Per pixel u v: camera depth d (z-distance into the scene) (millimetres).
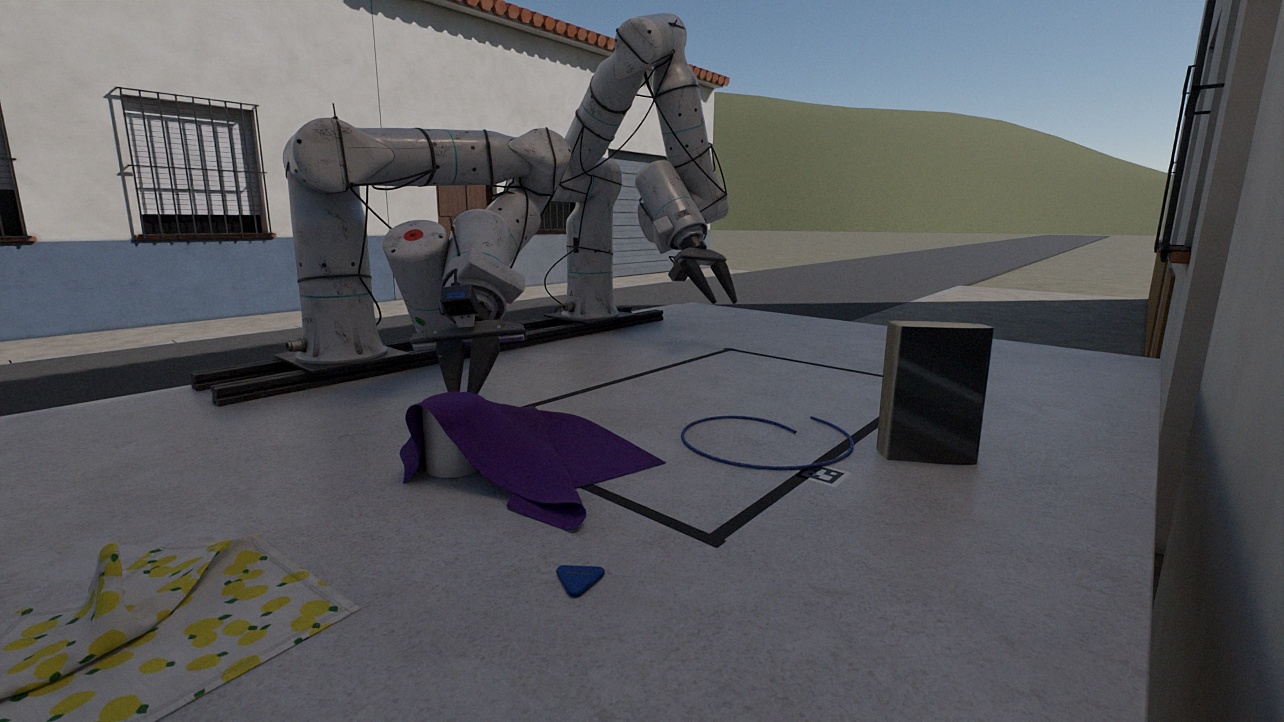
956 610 468
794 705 375
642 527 590
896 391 741
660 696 382
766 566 525
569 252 1559
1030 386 1102
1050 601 480
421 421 711
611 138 1425
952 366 724
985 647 428
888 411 756
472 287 806
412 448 733
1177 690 816
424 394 1023
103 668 399
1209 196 1795
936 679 398
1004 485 689
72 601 470
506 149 1155
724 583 500
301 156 955
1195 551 876
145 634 432
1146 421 914
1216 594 684
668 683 392
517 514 613
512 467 673
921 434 745
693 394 1035
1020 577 512
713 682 394
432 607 467
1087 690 389
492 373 1163
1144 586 501
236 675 395
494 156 1143
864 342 1483
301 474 704
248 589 485
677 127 1346
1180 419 1917
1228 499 714
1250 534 583
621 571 516
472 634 437
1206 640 692
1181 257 2069
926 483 693
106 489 662
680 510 624
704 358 1301
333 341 1089
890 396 750
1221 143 1761
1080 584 503
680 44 1312
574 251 1569
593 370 1192
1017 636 439
